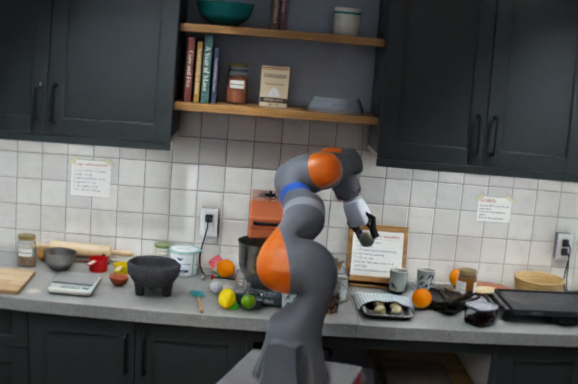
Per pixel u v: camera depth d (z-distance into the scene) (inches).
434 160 130.35
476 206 144.66
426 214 144.60
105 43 126.09
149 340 120.98
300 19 138.95
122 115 127.98
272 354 101.55
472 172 130.92
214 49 135.96
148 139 128.45
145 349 121.19
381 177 143.31
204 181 142.48
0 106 127.08
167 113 127.88
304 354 103.01
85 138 128.17
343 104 141.49
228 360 121.83
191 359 121.93
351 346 122.05
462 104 129.32
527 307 127.69
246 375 106.50
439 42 127.65
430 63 128.14
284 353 101.12
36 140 127.95
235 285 129.34
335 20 133.19
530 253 146.37
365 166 142.92
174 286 132.02
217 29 128.37
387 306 130.43
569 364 124.07
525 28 127.65
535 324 126.27
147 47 126.41
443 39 127.59
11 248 143.33
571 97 129.64
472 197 144.37
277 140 141.74
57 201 142.24
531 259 146.56
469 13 127.04
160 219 143.31
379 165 130.28
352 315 124.95
